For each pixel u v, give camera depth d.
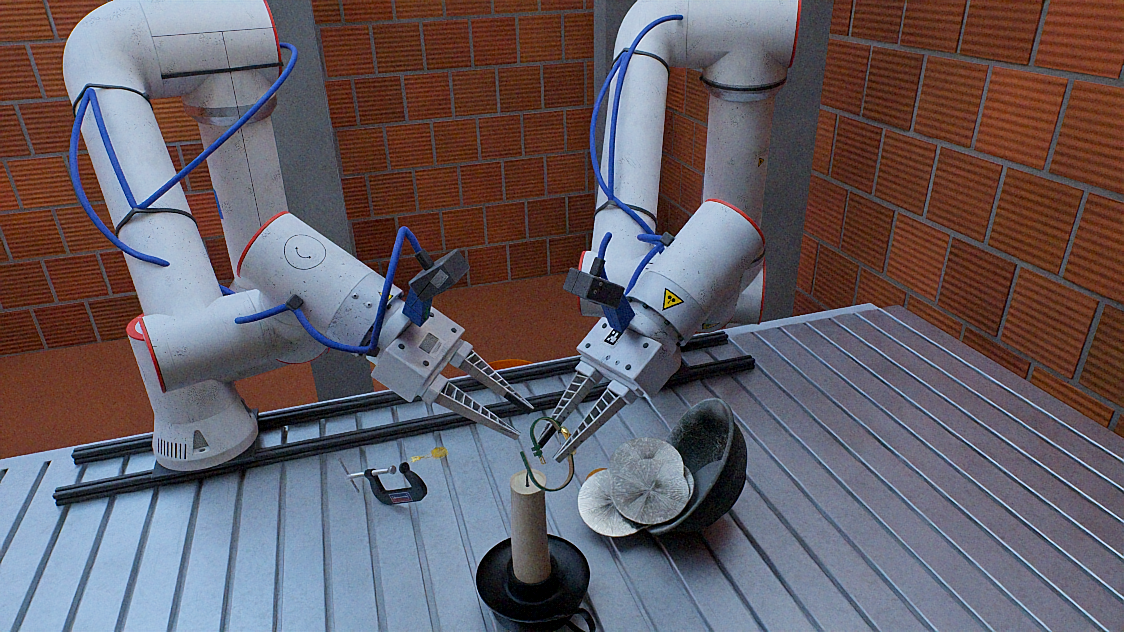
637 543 0.963
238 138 0.953
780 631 0.835
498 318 3.318
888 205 2.060
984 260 1.767
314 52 1.529
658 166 0.924
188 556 0.981
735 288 0.791
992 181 1.714
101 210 2.992
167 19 0.854
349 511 1.033
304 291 0.684
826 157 2.283
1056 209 1.570
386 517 1.020
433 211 3.405
